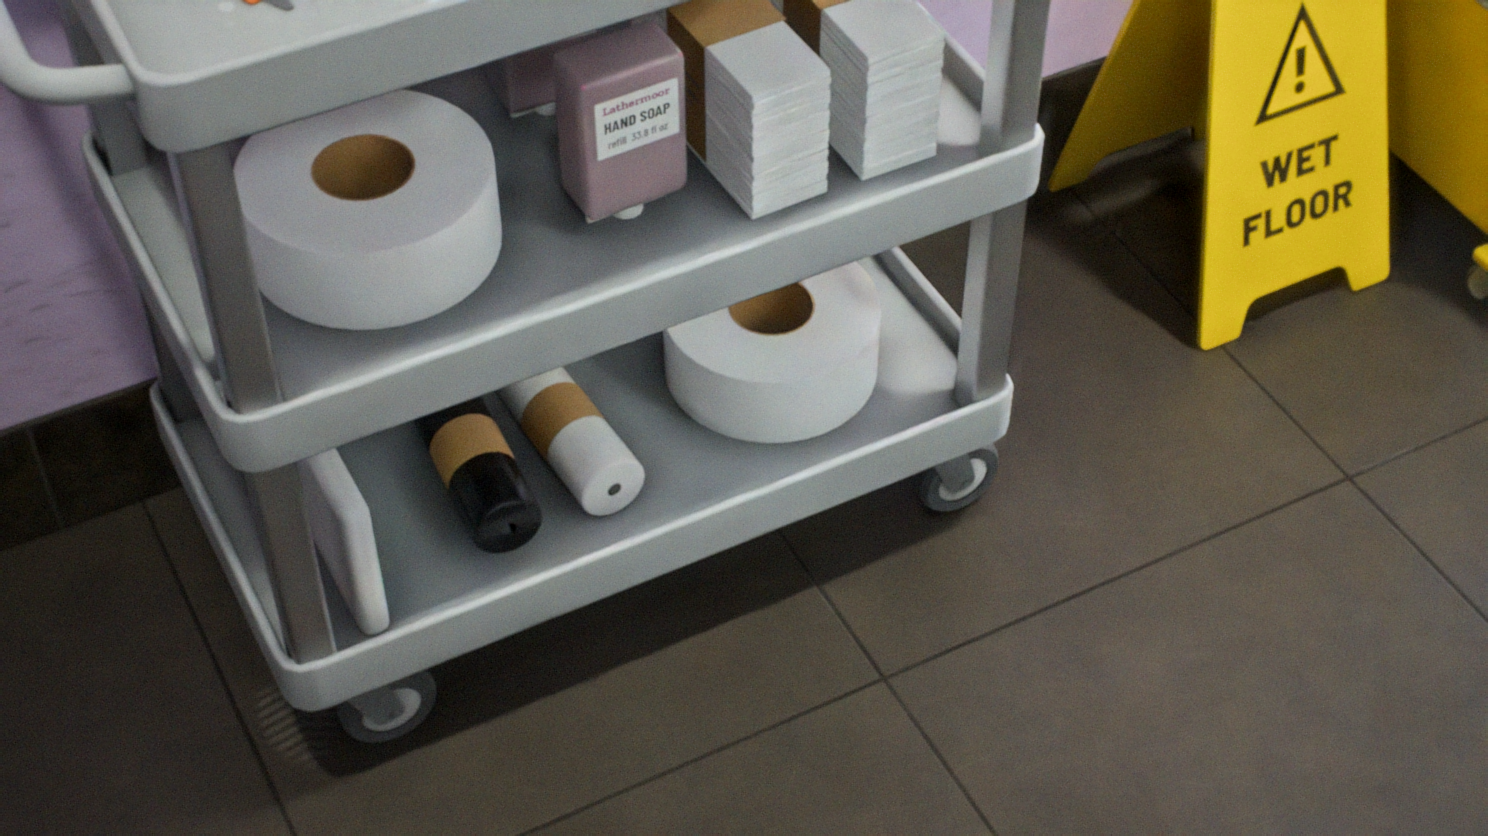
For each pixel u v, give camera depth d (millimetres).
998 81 2000
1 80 1559
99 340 2285
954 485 2399
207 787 2188
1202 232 2540
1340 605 2354
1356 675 2290
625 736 2233
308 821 2161
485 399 2322
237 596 2161
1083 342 2630
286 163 1934
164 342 2216
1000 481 2475
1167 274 2713
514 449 2273
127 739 2228
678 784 2193
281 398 1816
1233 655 2307
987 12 2597
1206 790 2191
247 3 1672
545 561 2169
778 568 2386
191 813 2167
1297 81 2494
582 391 2254
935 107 2042
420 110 1986
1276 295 2688
